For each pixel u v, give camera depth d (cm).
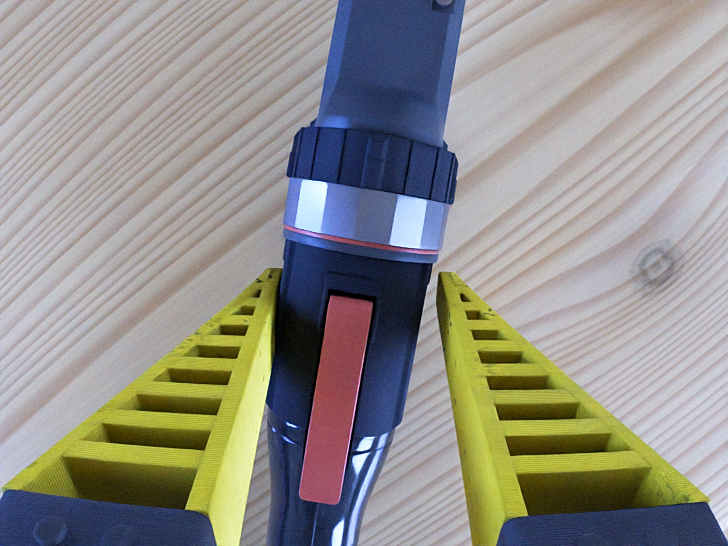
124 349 15.3
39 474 7.1
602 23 14.5
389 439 13.0
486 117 14.8
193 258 15.1
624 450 8.1
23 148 14.7
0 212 14.9
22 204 14.9
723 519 16.1
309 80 14.6
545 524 6.7
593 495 7.8
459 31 12.3
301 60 14.6
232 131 14.7
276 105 14.7
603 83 14.7
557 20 14.5
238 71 14.6
